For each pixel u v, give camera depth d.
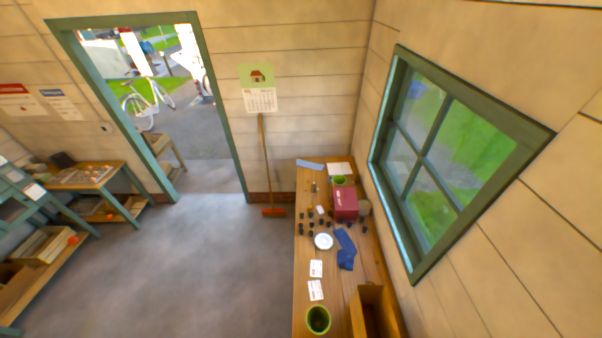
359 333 0.881
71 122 2.041
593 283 0.347
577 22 0.363
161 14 1.436
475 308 0.593
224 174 3.279
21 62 1.692
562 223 0.388
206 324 1.796
